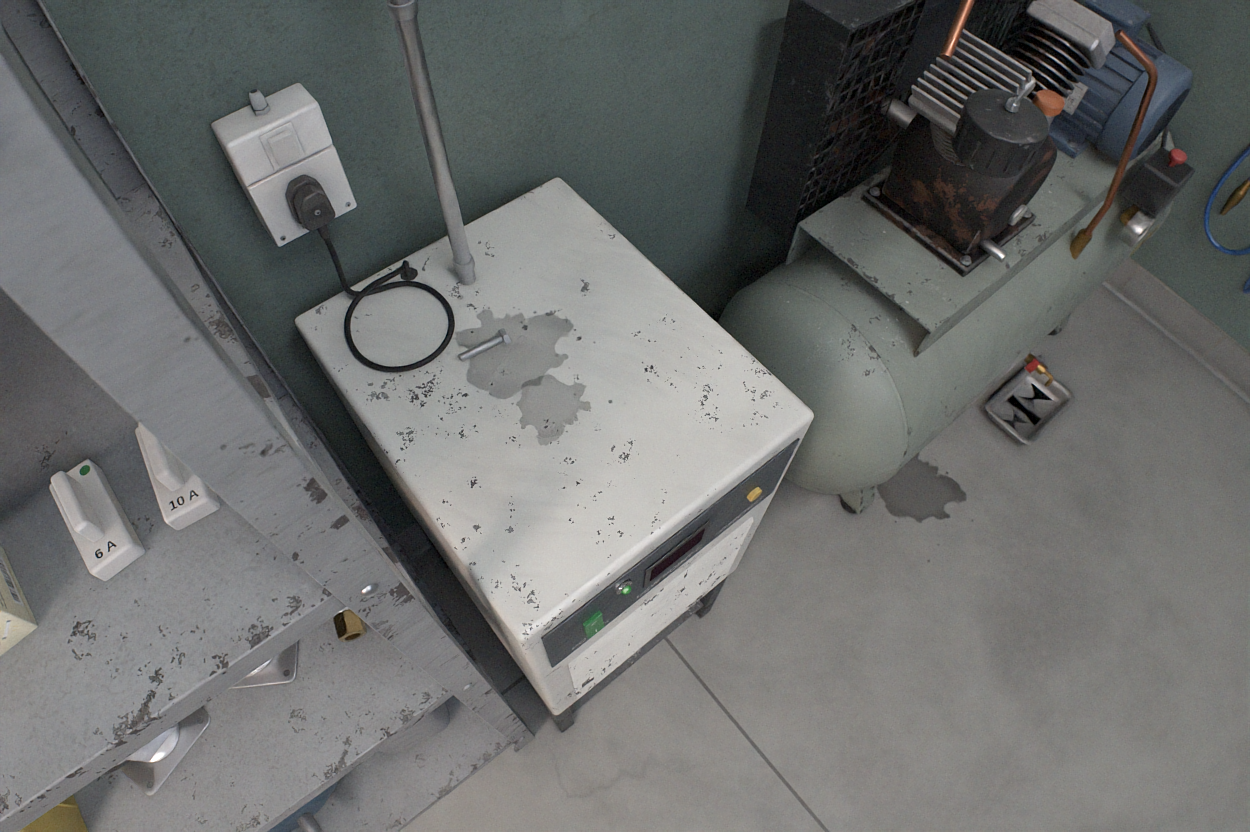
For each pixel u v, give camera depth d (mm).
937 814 1256
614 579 679
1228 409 1703
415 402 745
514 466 708
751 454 716
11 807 351
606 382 758
